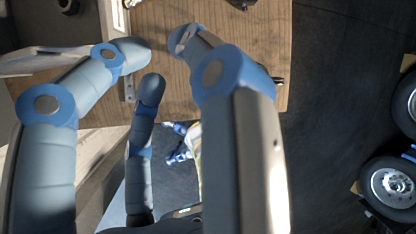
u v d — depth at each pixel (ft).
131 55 0.204
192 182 4.629
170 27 0.628
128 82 0.685
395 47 3.727
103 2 0.377
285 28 0.690
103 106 0.721
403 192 4.376
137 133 0.303
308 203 6.464
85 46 0.366
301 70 3.666
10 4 0.409
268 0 0.624
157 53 0.668
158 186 4.544
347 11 3.104
